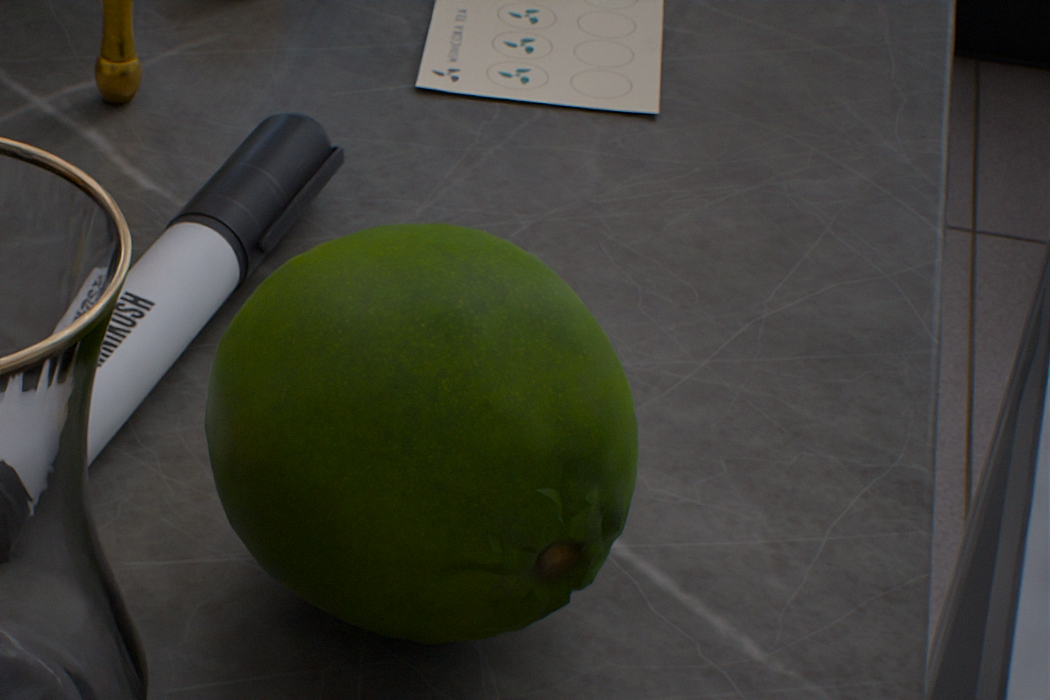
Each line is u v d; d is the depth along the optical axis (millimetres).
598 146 468
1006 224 2240
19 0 512
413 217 441
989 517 594
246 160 421
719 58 504
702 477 375
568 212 445
